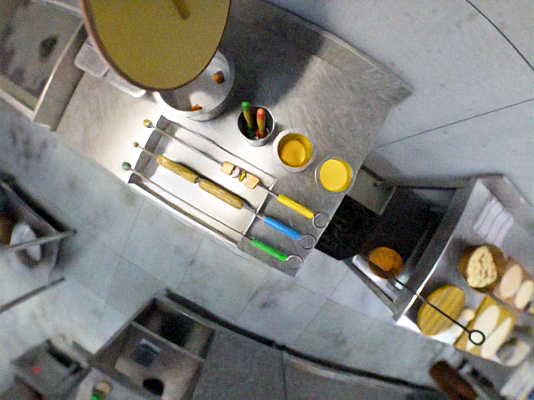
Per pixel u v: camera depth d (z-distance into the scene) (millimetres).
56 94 487
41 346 1397
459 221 603
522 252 630
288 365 1340
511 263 609
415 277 688
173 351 992
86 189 1387
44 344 1436
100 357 714
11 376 1068
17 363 1086
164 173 562
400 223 1165
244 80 548
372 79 509
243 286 1483
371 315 1539
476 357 900
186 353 1000
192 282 1471
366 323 1545
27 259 1194
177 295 1478
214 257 1458
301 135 498
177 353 994
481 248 559
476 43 258
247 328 1517
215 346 1159
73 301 1468
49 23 487
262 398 927
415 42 343
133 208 1411
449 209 688
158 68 179
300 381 1222
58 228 1406
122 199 1403
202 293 1481
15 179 1352
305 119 563
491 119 378
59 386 1212
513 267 607
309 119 563
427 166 812
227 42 535
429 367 1637
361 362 1587
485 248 563
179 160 561
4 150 1321
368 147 573
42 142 1336
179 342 1317
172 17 150
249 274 1475
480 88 333
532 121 296
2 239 1101
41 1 123
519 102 288
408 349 1595
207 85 544
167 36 162
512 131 358
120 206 1407
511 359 642
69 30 497
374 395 1300
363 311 1532
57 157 1354
